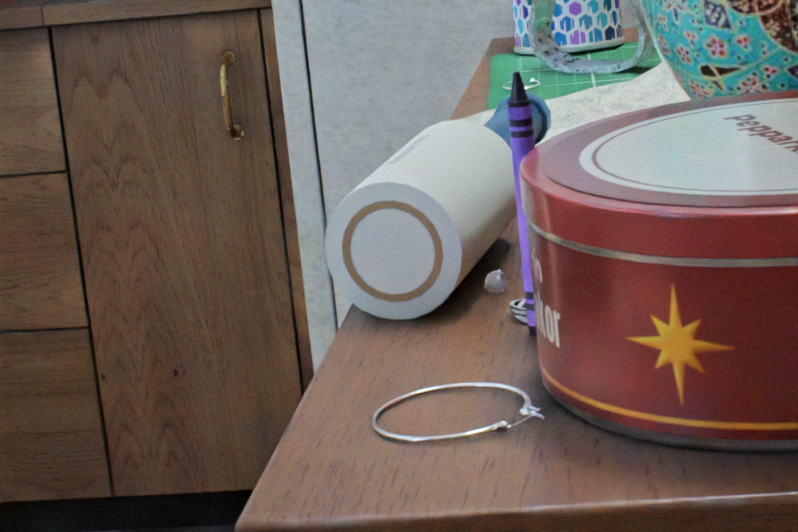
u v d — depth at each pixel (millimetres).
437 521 585
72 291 2781
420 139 829
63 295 2783
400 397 680
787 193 605
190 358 2785
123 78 2716
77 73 2721
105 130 2732
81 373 2802
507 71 1225
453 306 781
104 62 2714
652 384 615
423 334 750
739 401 602
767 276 592
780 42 793
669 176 639
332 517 589
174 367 2789
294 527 589
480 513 584
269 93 2705
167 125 2724
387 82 1402
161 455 2816
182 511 2898
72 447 2825
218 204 2739
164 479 2822
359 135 1411
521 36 1270
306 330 2763
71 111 2731
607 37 1262
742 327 597
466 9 1388
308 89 1411
